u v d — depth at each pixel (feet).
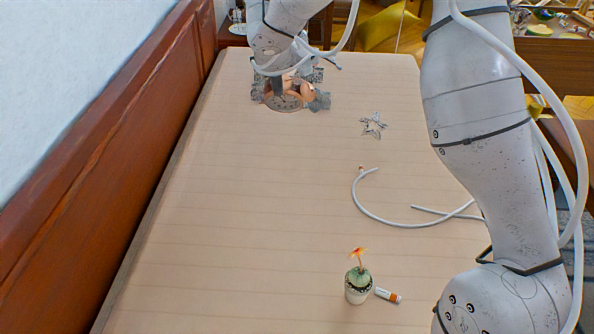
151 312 2.343
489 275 1.274
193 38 4.265
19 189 1.988
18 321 1.793
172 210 2.977
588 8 5.471
